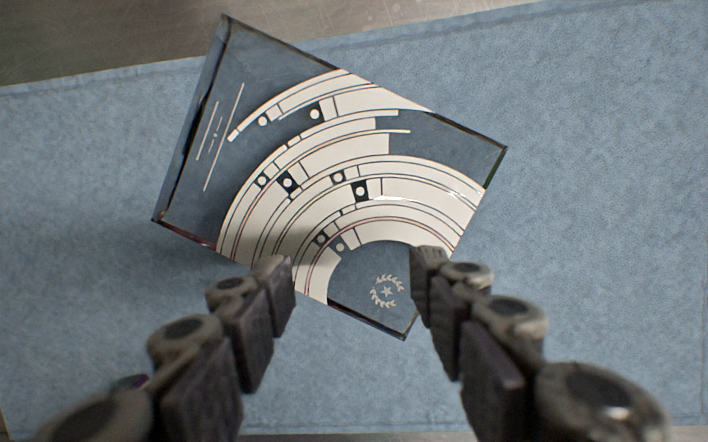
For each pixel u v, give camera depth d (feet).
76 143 0.753
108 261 0.793
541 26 0.632
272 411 0.820
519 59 0.644
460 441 0.793
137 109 0.728
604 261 0.690
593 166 0.663
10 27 0.733
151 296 0.798
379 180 0.600
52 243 0.799
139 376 0.837
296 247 0.635
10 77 0.751
